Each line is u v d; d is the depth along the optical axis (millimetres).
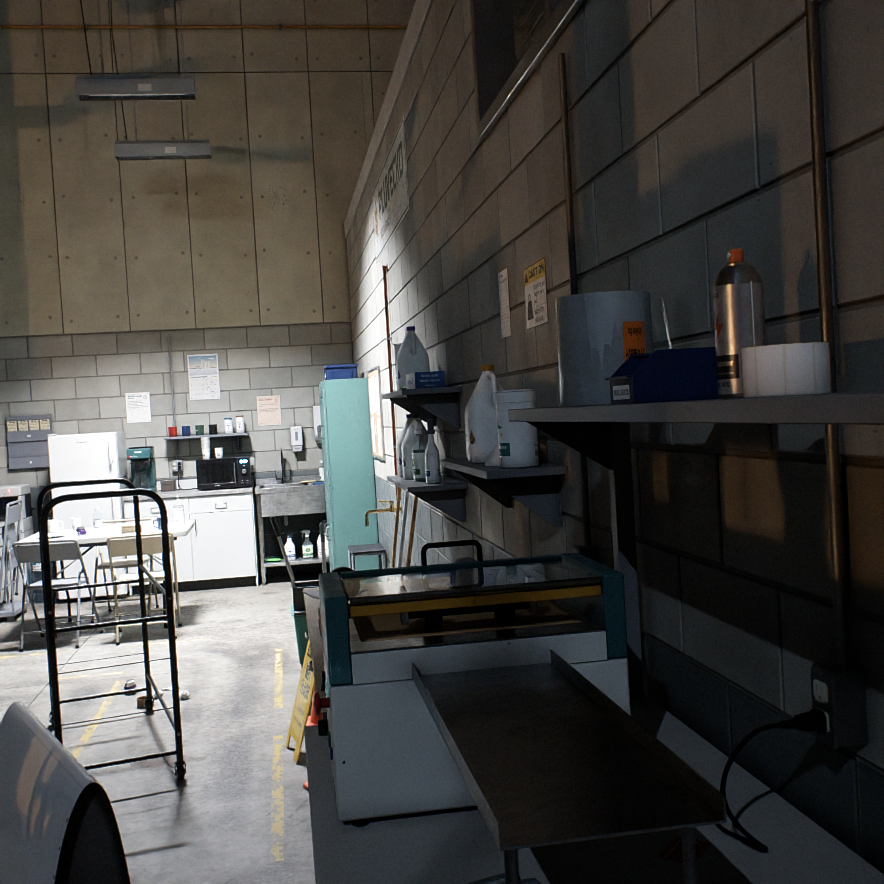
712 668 1875
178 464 9825
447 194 4317
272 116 10001
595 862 1408
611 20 2191
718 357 1367
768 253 1567
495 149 3365
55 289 9725
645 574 2197
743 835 1467
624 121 2154
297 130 10041
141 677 6331
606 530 2456
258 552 10106
